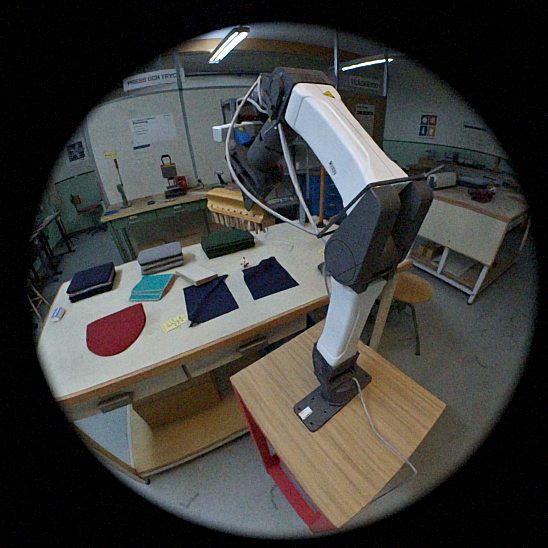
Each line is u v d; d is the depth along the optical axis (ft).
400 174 0.741
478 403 4.026
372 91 17.980
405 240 0.838
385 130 18.470
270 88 0.940
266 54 14.430
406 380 1.717
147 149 7.701
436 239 6.686
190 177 8.946
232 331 2.335
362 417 1.512
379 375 1.778
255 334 2.426
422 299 4.270
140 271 3.490
